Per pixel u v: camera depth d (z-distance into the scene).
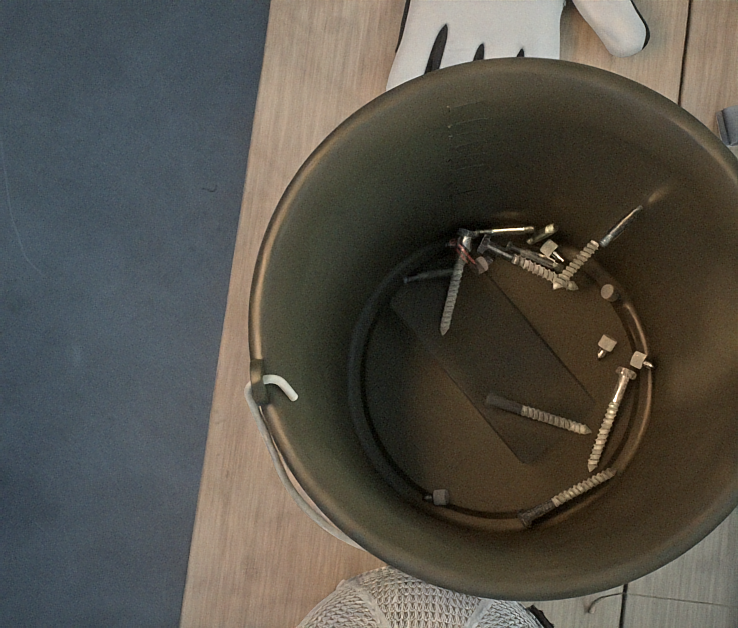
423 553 1.240
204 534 1.474
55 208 2.394
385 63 1.533
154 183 2.399
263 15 2.434
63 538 2.330
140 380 2.360
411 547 1.241
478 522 1.473
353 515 1.241
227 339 1.498
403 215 1.423
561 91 1.293
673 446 1.384
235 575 1.469
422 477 1.475
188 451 2.347
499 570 1.241
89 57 2.425
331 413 1.379
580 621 1.464
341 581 1.433
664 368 1.464
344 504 1.243
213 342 2.368
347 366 1.490
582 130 1.322
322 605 1.399
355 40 1.536
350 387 1.489
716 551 1.472
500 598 1.234
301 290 1.295
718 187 1.284
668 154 1.297
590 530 1.347
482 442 1.479
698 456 1.302
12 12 2.434
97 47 2.427
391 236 1.442
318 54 1.534
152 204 2.395
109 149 2.406
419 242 1.492
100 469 2.343
